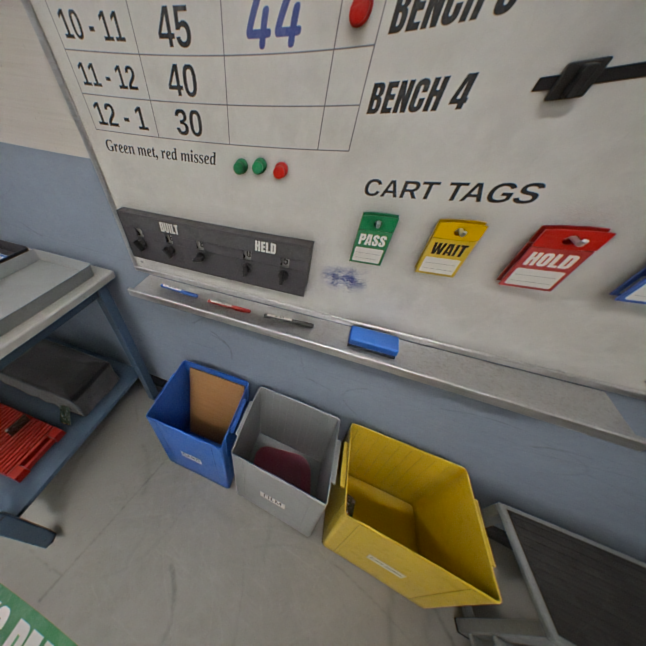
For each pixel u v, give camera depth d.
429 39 0.380
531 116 0.391
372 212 0.509
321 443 1.156
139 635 0.967
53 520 1.183
